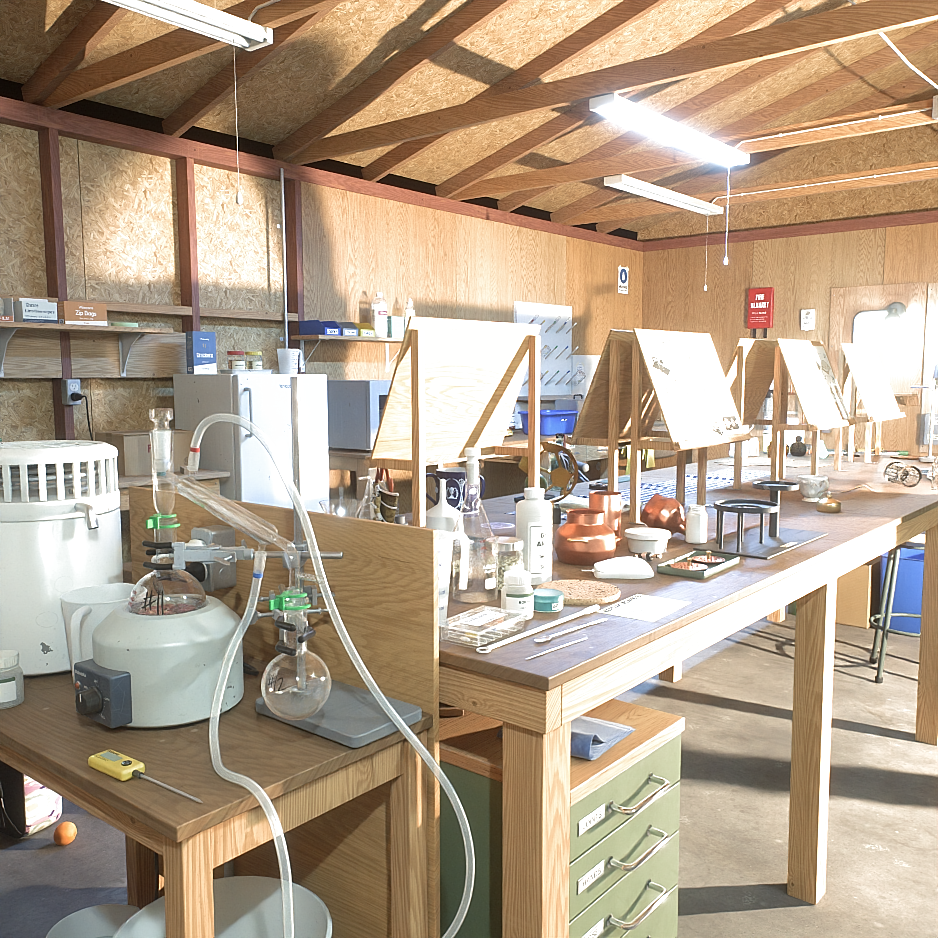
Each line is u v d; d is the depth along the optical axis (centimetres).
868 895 223.3
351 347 485.1
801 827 219.5
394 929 129.7
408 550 127.3
